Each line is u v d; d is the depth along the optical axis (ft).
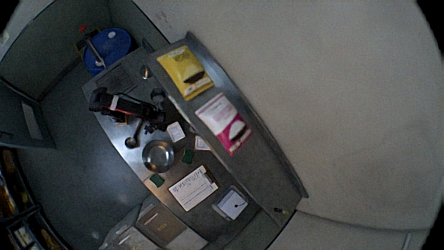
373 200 0.951
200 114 1.657
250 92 1.711
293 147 1.733
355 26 0.466
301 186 2.041
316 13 0.621
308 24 0.728
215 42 1.540
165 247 3.065
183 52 1.589
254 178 1.866
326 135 1.219
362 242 1.006
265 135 1.954
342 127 1.016
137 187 4.977
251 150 1.904
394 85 0.427
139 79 2.981
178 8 1.481
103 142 4.679
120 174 4.789
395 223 0.576
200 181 3.198
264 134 1.957
